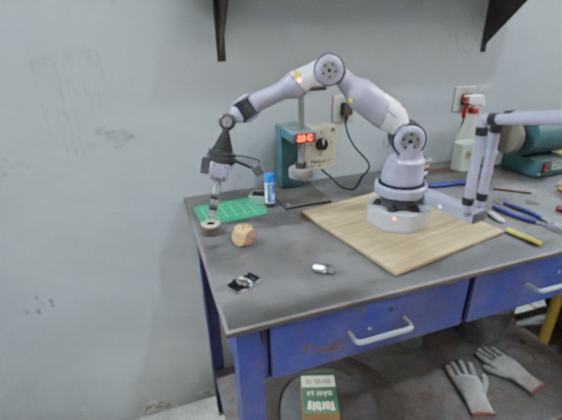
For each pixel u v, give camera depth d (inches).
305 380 47.96
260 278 29.57
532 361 56.28
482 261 31.28
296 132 39.75
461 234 34.72
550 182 47.53
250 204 42.51
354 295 27.44
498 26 48.92
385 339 30.11
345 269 30.52
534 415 48.34
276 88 32.60
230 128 33.55
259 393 28.22
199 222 38.77
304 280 29.23
